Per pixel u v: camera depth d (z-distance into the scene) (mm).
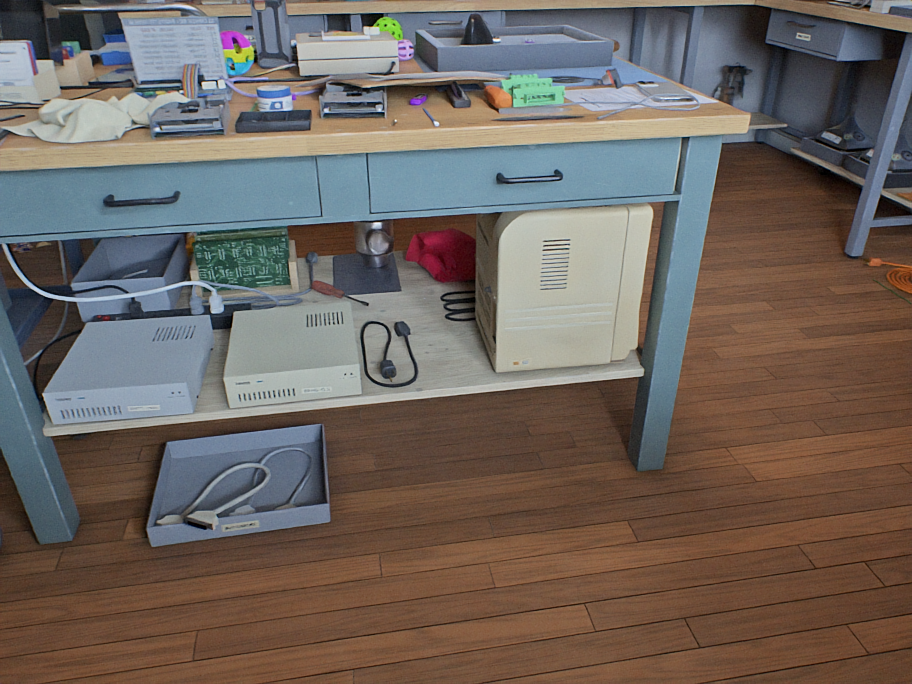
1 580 1312
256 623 1229
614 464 1586
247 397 1350
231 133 1071
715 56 3669
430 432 1688
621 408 1769
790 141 3679
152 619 1237
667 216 1308
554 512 1458
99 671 1151
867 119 3159
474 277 1811
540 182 1194
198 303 1602
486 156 1156
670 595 1277
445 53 1465
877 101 3092
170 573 1324
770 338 2063
